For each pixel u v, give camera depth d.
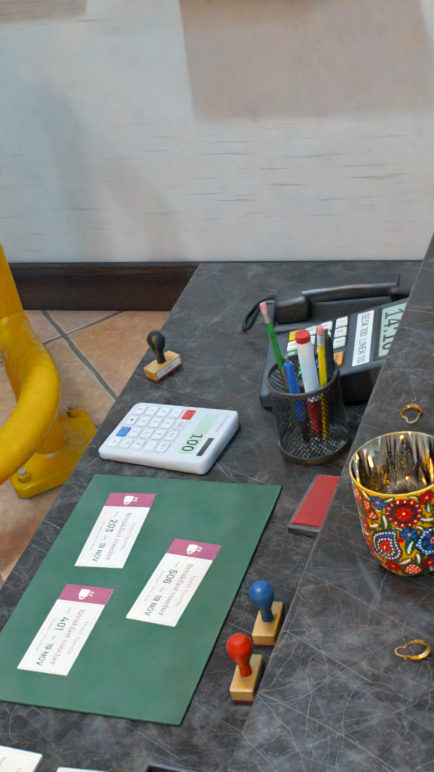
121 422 1.640
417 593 1.034
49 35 3.222
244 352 1.732
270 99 3.120
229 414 1.593
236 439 1.583
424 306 1.361
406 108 3.017
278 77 3.080
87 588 1.417
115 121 3.300
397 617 1.017
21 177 3.498
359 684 0.971
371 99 3.033
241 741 0.952
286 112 3.125
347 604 1.040
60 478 3.022
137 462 1.579
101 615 1.380
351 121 3.082
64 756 1.240
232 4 3.014
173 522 1.478
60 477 3.021
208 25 3.065
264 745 0.944
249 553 1.410
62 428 3.088
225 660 1.296
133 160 3.348
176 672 1.292
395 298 1.656
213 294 1.869
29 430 2.544
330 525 1.119
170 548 1.442
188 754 1.211
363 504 1.016
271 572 1.383
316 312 1.717
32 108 3.361
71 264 3.596
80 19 3.168
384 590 1.044
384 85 3.002
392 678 0.969
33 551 1.493
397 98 3.010
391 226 3.206
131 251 3.516
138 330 3.517
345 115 3.078
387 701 0.953
